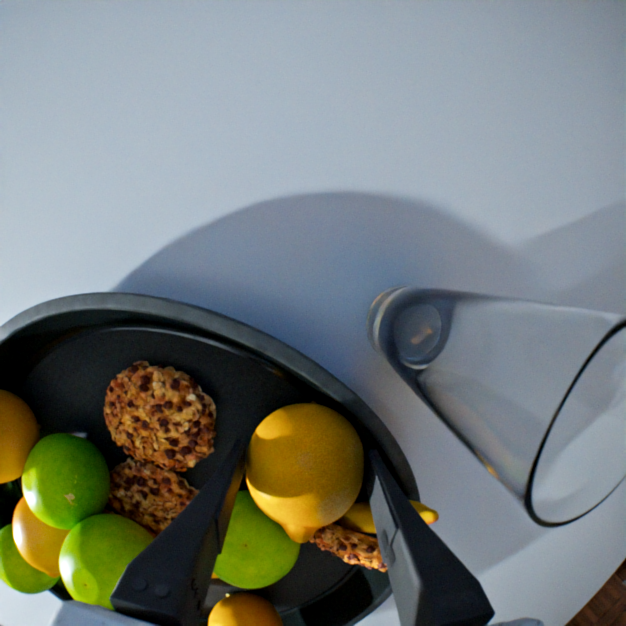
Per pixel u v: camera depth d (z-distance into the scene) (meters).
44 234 0.147
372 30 0.148
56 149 0.139
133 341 0.160
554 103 0.167
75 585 0.088
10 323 0.118
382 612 0.230
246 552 0.131
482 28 0.153
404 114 0.160
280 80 0.150
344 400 0.143
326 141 0.158
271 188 0.160
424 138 0.163
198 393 0.160
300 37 0.145
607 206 0.186
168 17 0.133
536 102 0.166
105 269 0.156
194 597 0.060
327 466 0.122
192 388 0.158
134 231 0.154
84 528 0.111
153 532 0.165
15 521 0.118
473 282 0.180
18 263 0.146
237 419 0.174
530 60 0.160
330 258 0.169
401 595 0.072
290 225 0.164
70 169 0.143
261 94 0.150
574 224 0.184
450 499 0.208
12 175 0.136
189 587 0.058
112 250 0.154
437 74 0.157
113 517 0.127
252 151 0.155
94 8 0.122
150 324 0.159
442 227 0.173
